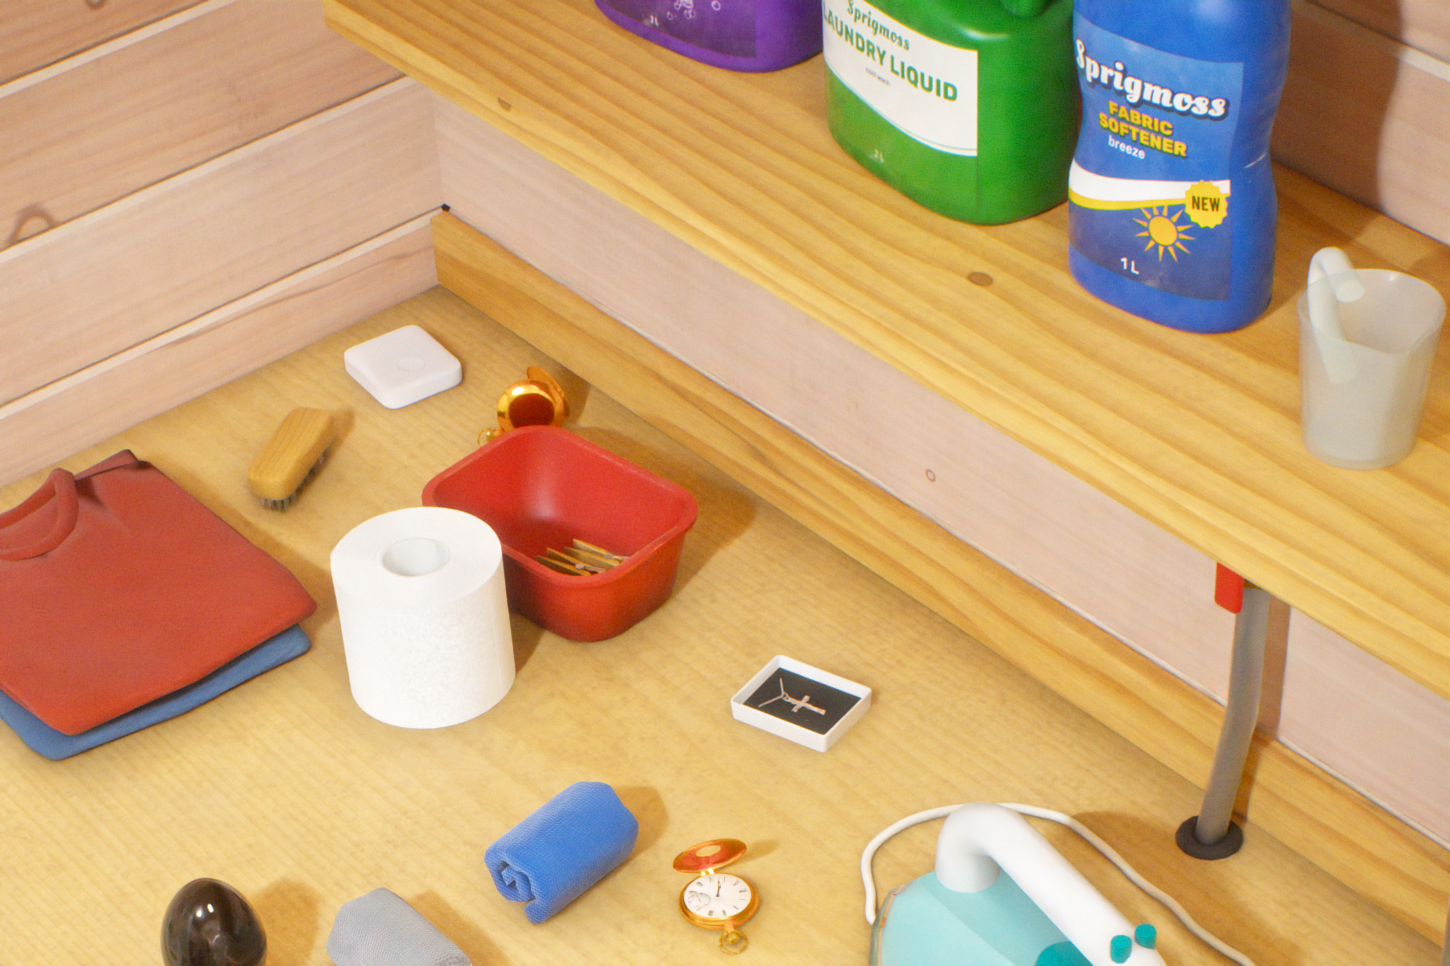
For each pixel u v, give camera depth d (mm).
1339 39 1739
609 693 2246
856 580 2313
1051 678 2197
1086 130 1680
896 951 1972
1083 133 1684
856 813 2133
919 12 1730
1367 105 1745
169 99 2411
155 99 2403
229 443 2509
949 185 1780
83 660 2257
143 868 2158
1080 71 1659
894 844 2107
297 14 2439
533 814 2089
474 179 2558
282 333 2585
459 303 2623
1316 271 1630
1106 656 2135
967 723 2188
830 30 1818
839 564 2328
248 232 2515
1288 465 1609
